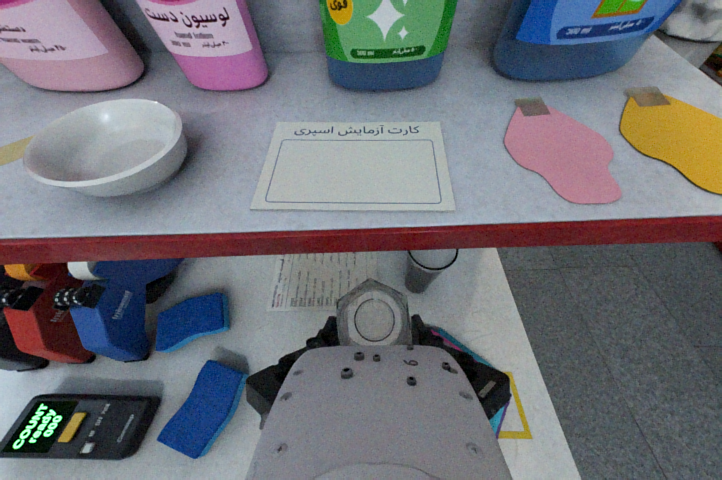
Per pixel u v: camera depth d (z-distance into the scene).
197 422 0.355
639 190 0.145
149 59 0.229
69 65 0.186
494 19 0.222
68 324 0.387
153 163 0.133
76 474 0.358
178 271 0.500
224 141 0.175
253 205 0.144
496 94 0.195
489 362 0.407
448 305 0.453
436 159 0.160
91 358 0.420
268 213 0.143
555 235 0.141
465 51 0.228
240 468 0.351
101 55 0.188
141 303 0.410
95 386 0.406
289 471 0.080
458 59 0.222
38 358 0.411
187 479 0.349
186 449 0.342
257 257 0.511
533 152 0.162
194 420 0.356
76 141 0.154
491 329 0.432
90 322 0.353
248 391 0.151
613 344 1.250
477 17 0.220
